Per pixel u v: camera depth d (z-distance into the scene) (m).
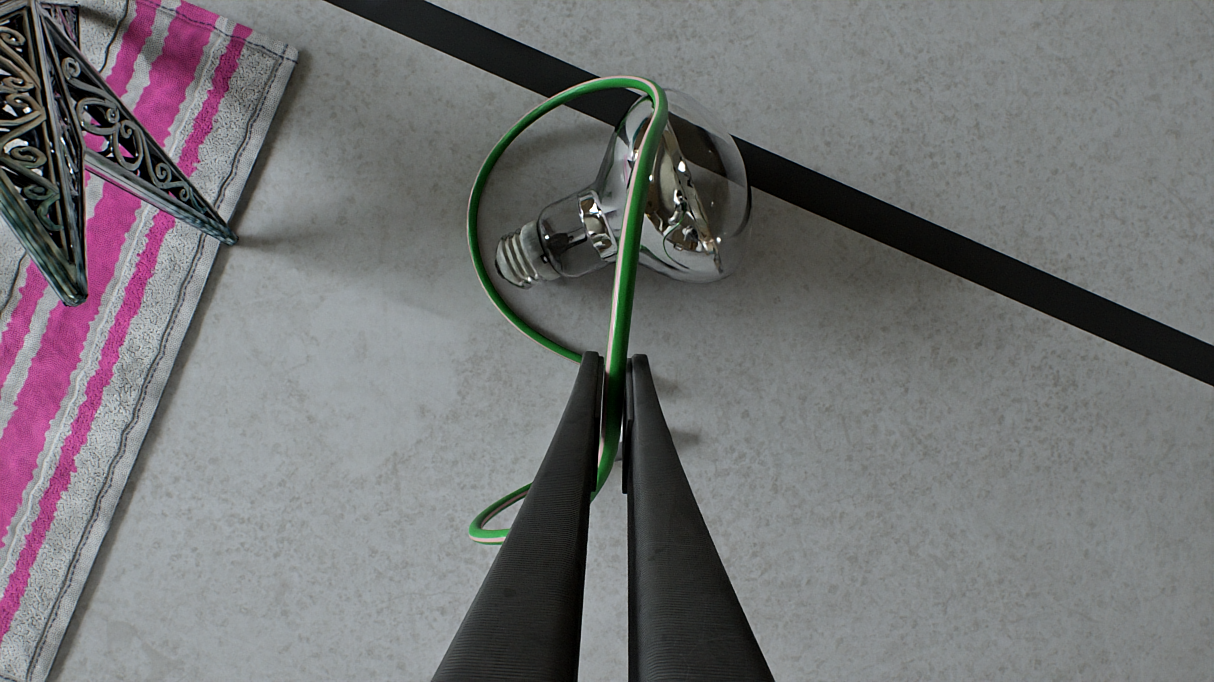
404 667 0.282
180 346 0.273
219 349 0.275
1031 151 0.293
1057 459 0.296
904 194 0.290
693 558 0.080
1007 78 0.292
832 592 0.291
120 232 0.270
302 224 0.276
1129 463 0.298
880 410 0.291
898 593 0.293
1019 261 0.293
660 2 0.283
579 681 0.286
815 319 0.289
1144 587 0.299
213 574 0.277
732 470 0.288
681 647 0.068
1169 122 0.296
